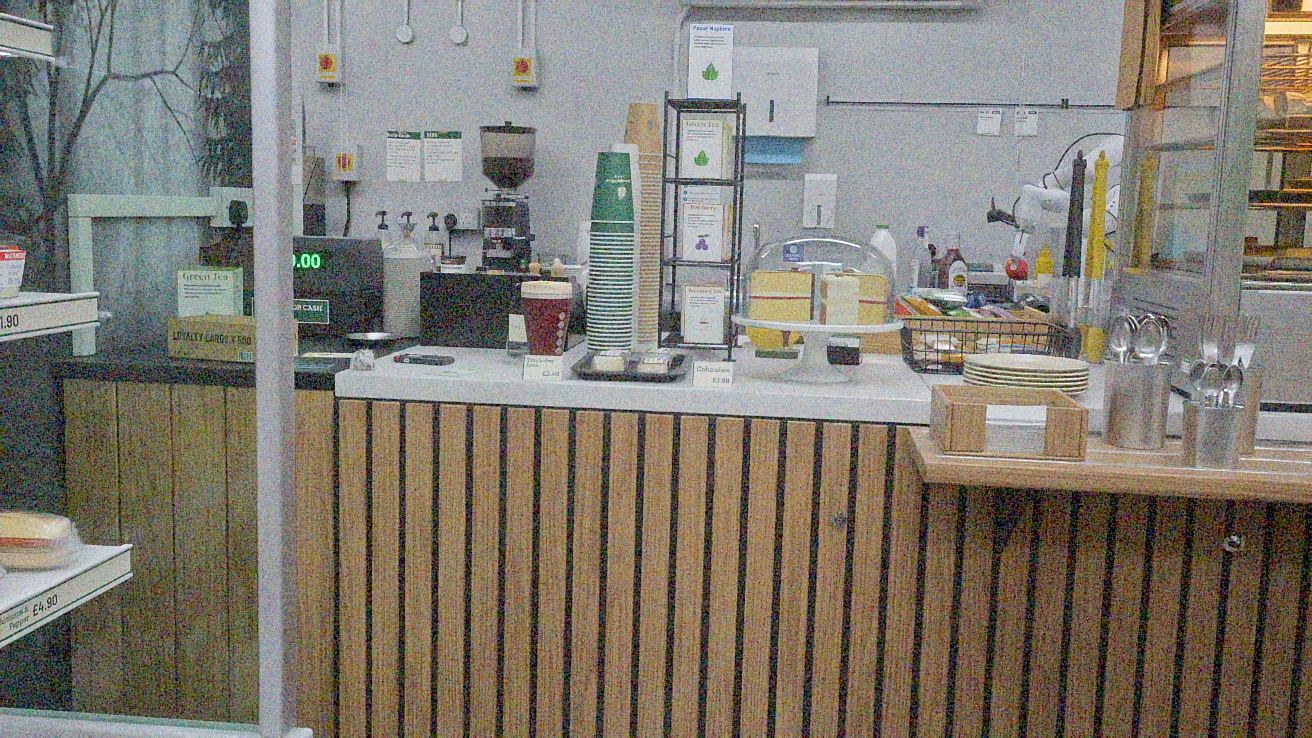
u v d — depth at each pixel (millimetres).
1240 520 1905
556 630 2056
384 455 2054
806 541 1988
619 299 2371
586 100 4664
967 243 4566
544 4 4638
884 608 1999
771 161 4545
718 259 2385
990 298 4175
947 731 2012
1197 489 1631
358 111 4773
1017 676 1975
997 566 1969
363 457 2059
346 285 2627
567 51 4650
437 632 2094
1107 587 1952
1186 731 1955
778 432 1973
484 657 2077
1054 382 1956
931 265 4591
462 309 2468
